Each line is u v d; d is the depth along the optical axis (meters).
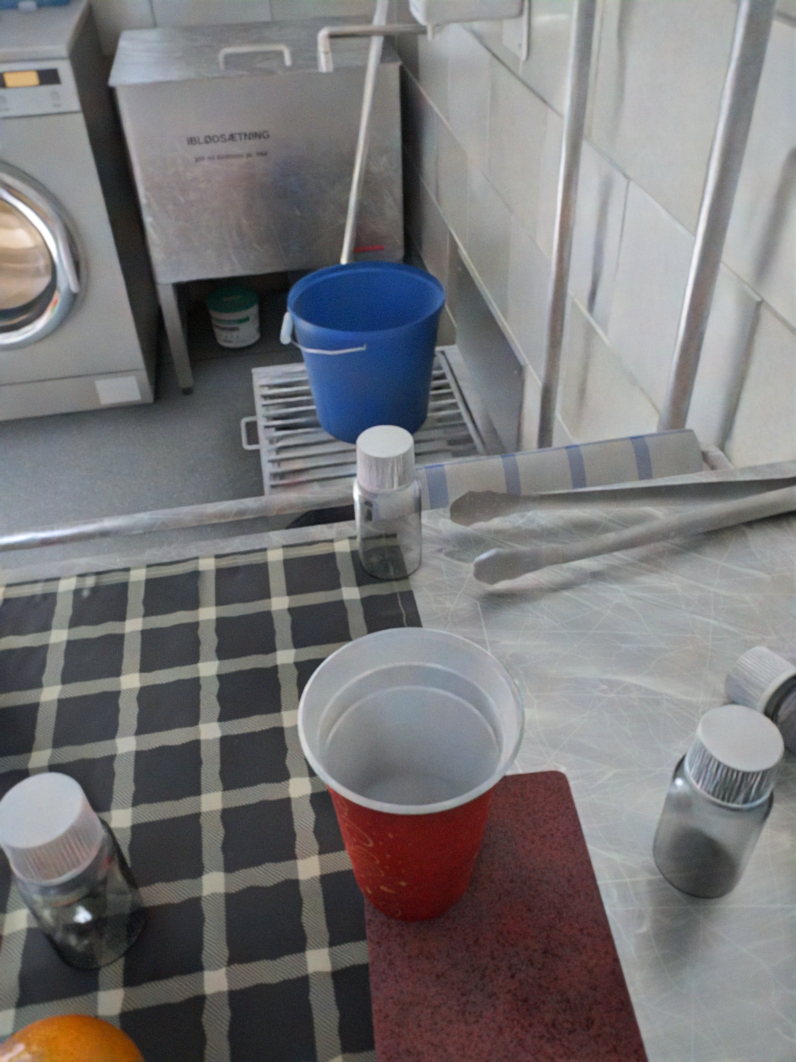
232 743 0.448
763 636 0.494
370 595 0.525
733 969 0.359
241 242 2.112
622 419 1.095
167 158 1.962
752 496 0.555
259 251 2.134
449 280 1.982
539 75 1.219
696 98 0.813
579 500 0.571
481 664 0.336
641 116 0.929
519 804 0.407
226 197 2.039
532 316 1.405
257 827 0.412
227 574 0.542
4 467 2.132
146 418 2.277
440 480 0.625
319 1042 0.342
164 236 2.070
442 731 0.366
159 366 2.476
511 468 0.630
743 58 0.645
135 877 0.395
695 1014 0.346
